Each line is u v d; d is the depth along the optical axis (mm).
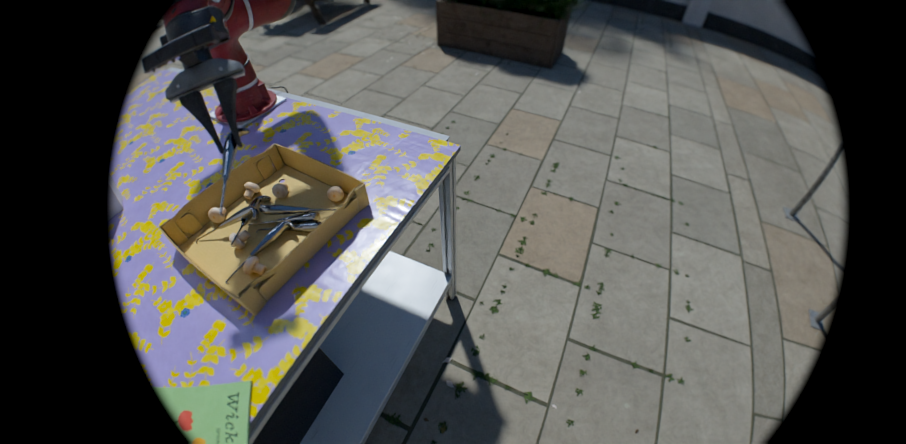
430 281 1320
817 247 1836
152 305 526
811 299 1560
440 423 1159
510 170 2198
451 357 1336
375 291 1276
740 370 1309
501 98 2892
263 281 531
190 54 426
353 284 603
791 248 1824
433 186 858
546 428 1161
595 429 1160
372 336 1151
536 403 1224
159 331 495
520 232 1823
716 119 2905
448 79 3109
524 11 3349
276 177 784
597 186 2126
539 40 3248
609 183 2154
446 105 2760
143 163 811
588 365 1333
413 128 968
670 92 3226
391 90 2908
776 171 2392
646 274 1663
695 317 1496
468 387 1256
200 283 572
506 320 1460
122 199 708
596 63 3615
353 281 601
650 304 1542
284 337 518
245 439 399
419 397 1220
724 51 4507
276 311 549
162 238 636
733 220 1971
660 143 2532
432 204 1941
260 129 934
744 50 4729
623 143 2496
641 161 2346
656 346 1395
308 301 567
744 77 3813
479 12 3275
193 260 603
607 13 5309
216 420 409
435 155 877
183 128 934
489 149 2352
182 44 391
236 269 597
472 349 1361
